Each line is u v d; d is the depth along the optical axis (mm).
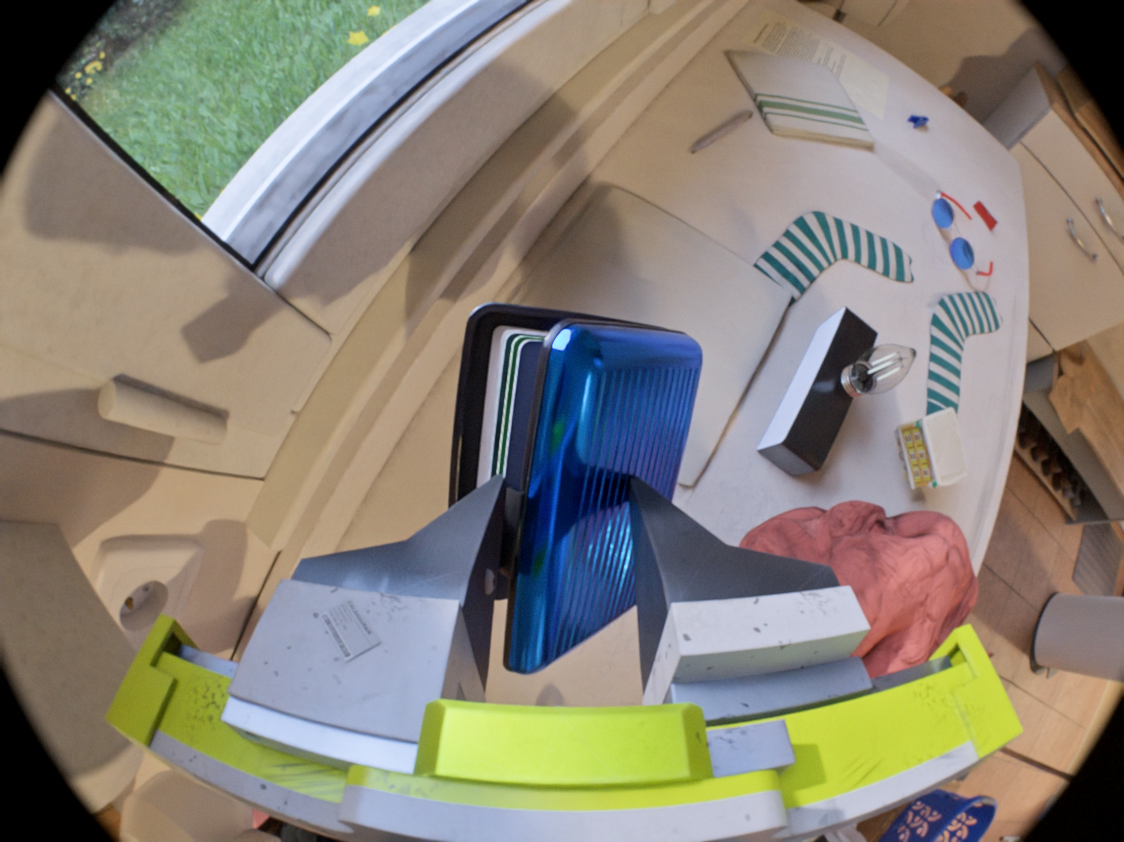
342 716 54
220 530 231
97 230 76
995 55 490
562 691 348
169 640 70
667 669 75
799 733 61
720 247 405
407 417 376
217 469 209
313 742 51
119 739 61
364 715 55
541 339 136
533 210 369
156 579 172
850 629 68
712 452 377
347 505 349
